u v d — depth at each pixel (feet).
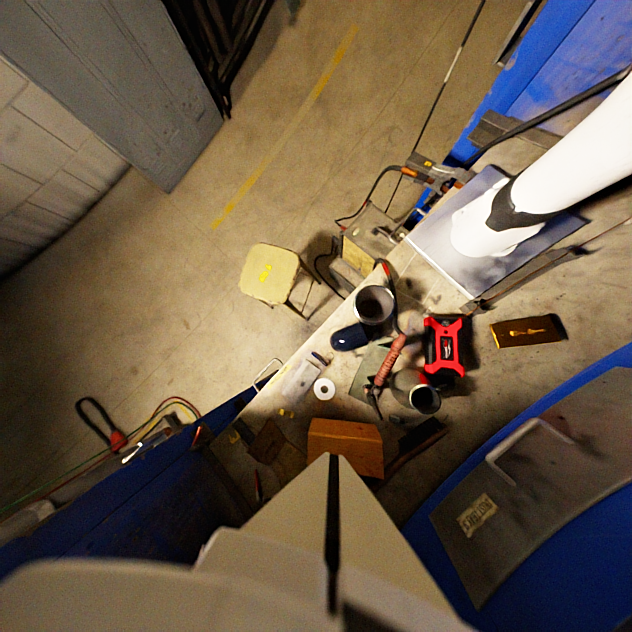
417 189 4.803
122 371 5.689
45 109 5.072
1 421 5.998
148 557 1.365
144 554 1.363
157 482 1.594
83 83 4.251
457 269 1.693
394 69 5.131
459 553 0.999
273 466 1.804
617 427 0.956
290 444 1.809
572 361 1.587
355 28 5.360
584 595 0.784
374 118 5.121
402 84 5.072
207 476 1.842
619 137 0.944
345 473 0.213
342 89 5.316
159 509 1.510
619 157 0.975
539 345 1.618
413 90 5.017
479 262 1.673
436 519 1.137
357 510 0.171
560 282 1.637
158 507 1.513
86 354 5.893
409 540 1.187
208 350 5.347
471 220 1.533
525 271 1.662
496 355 1.650
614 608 0.752
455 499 1.128
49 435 5.789
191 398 5.303
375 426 1.693
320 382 1.833
